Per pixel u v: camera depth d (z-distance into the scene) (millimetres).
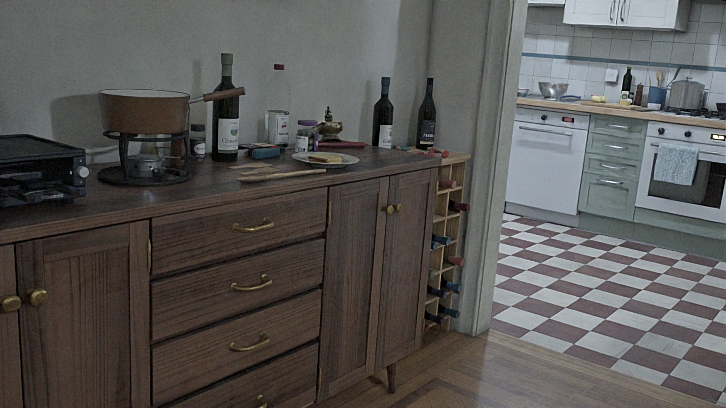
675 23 4618
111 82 1810
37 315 1265
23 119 1645
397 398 2434
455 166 2887
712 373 2805
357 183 1960
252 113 2229
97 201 1413
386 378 2575
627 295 3678
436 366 2701
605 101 4895
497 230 2973
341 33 2494
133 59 1848
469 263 2967
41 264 1252
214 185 1638
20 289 1229
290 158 2078
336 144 2346
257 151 2005
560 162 4985
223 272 1616
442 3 2888
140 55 1863
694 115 4413
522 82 5684
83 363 1367
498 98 2775
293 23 2294
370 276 2111
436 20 2917
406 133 2952
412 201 2217
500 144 2835
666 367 2833
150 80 1903
